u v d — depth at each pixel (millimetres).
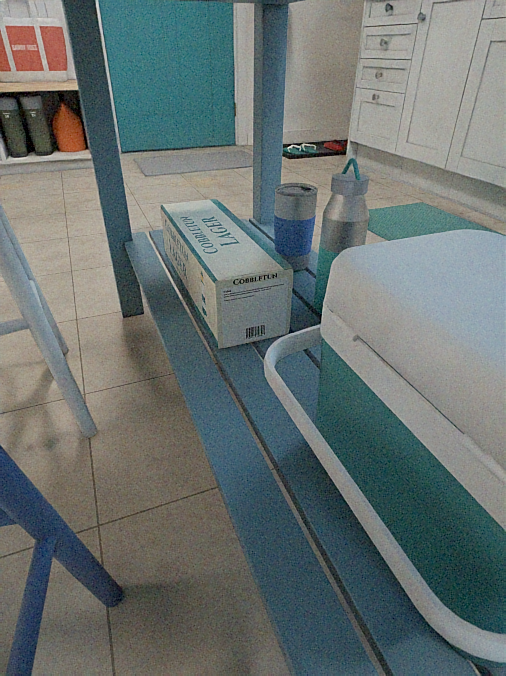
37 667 518
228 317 667
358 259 384
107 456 786
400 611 371
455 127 1916
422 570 359
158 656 528
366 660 342
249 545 421
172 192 2228
